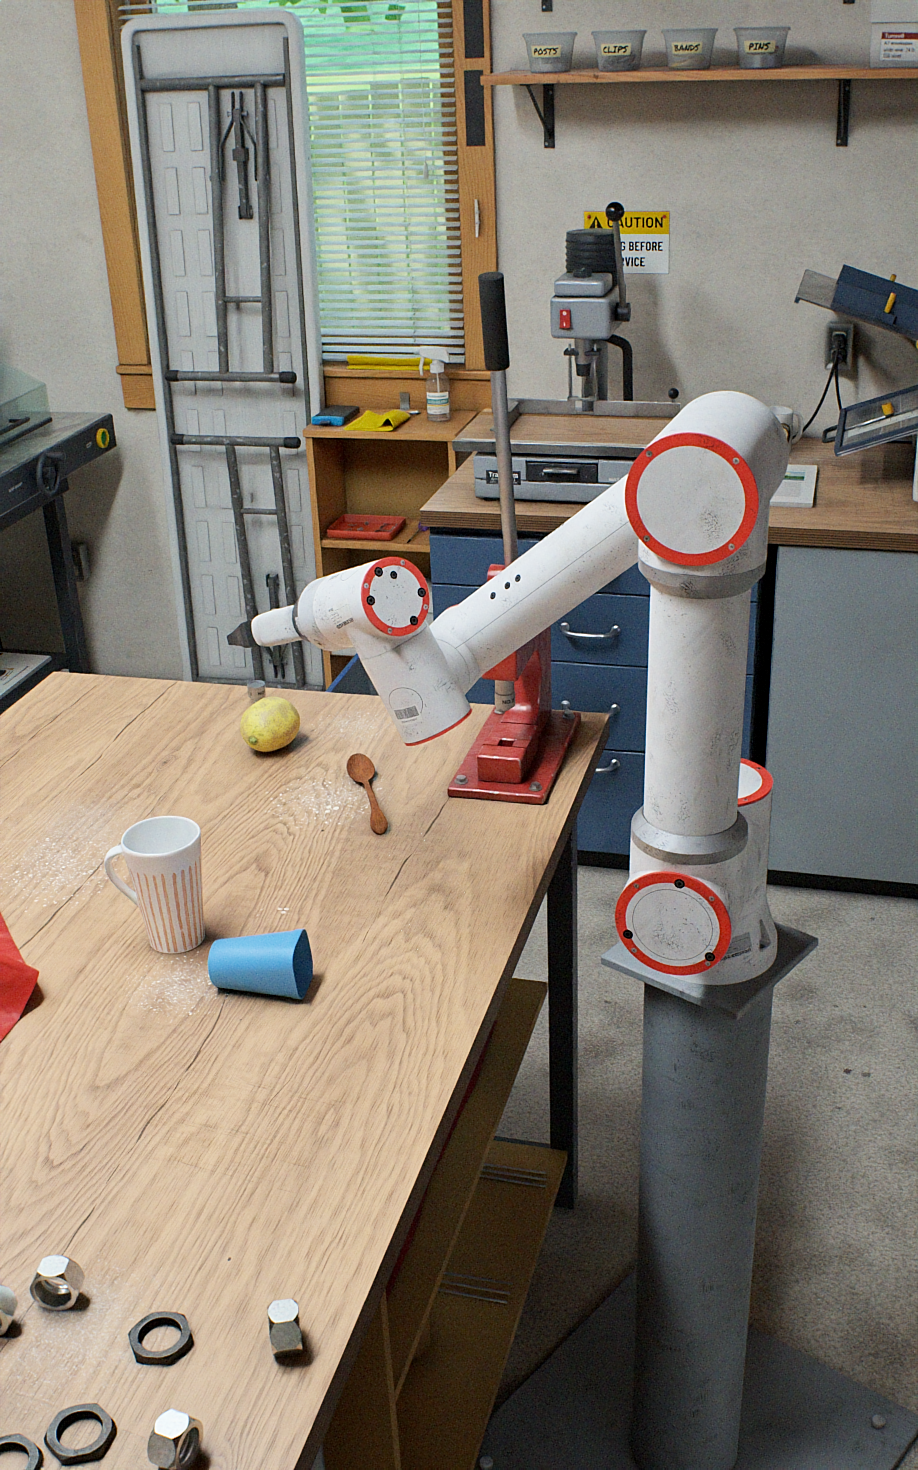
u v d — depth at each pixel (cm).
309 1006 158.3
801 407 355.4
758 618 311.0
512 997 230.1
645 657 319.3
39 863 187.1
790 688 313.8
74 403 404.8
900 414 318.8
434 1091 145.2
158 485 409.1
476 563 319.9
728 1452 201.6
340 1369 116.8
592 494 312.8
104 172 372.1
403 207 360.5
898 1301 231.6
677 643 136.2
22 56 366.1
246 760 210.4
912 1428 209.0
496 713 217.6
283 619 164.2
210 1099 145.3
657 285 351.6
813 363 350.2
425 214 360.7
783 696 315.0
